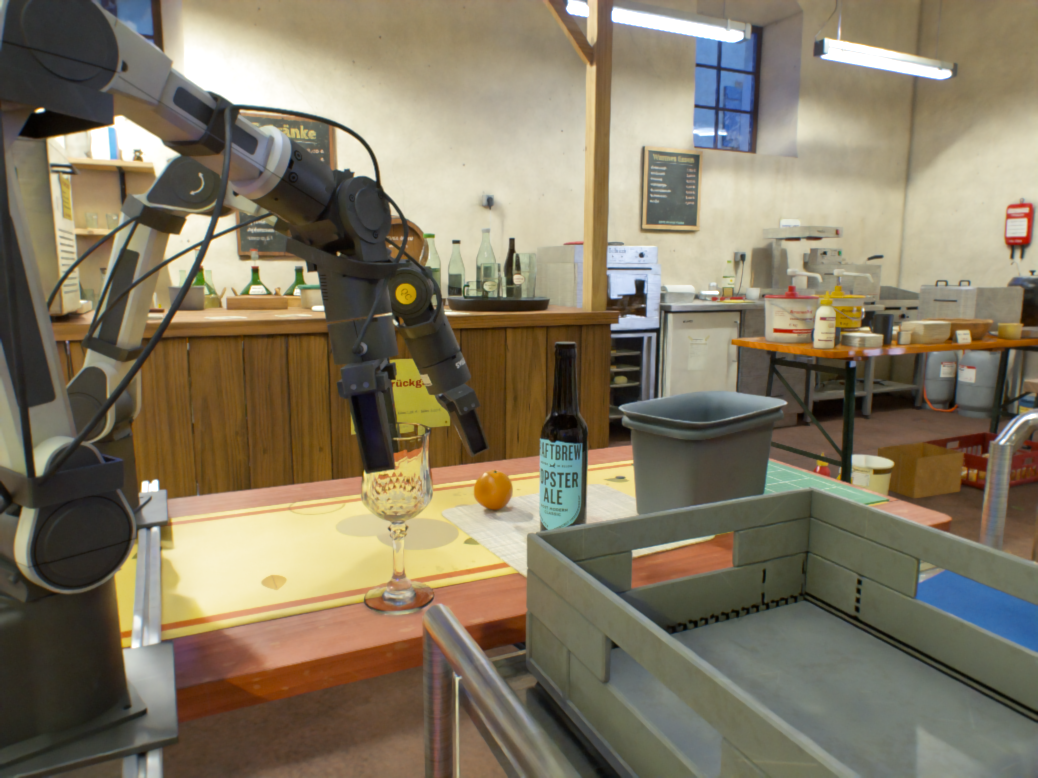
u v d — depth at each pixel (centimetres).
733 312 468.2
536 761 37.4
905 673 56.0
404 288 82.1
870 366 529.0
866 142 584.0
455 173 442.5
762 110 574.4
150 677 50.2
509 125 453.0
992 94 542.5
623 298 438.2
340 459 205.2
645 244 508.4
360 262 60.0
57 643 43.1
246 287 377.2
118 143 365.6
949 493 355.4
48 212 168.9
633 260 438.9
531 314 222.6
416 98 425.8
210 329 184.5
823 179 570.0
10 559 42.0
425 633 53.9
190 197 76.4
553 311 234.3
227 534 84.6
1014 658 51.0
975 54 552.7
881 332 313.0
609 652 45.7
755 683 54.5
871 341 302.1
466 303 232.4
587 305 237.3
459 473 110.6
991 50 541.9
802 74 549.5
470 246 453.2
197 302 229.3
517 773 45.2
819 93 556.7
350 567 75.4
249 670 56.0
